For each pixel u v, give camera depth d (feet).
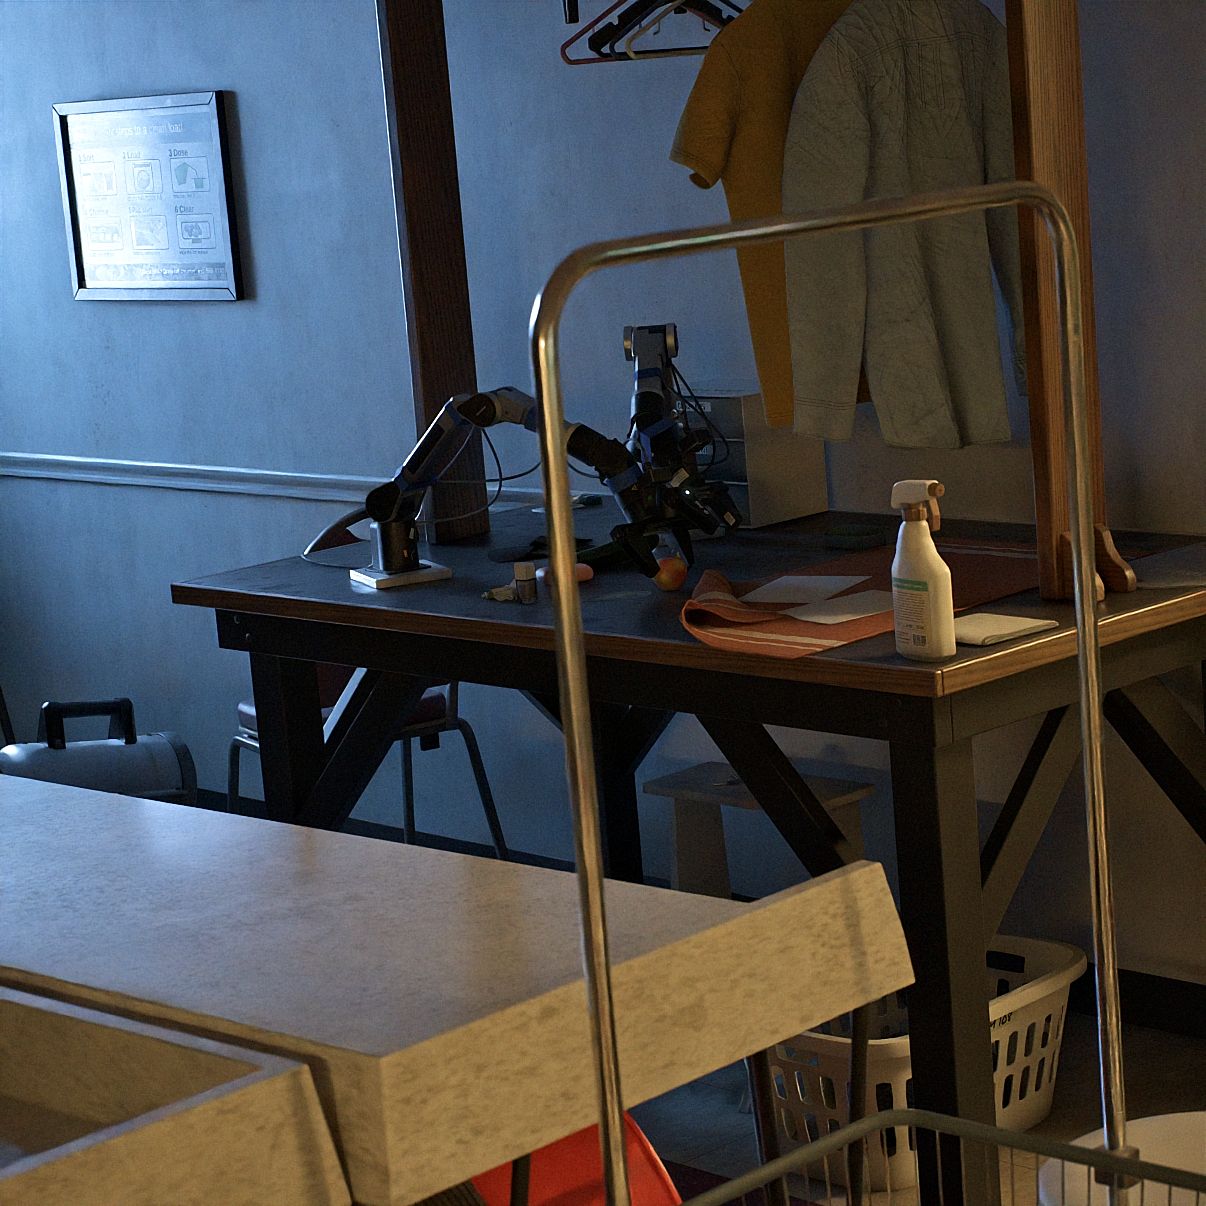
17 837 13.578
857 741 19.538
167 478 24.470
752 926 10.514
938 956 14.947
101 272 24.578
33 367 25.618
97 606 25.582
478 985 10.848
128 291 24.286
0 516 26.417
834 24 15.458
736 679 15.430
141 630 25.175
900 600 14.512
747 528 18.740
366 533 22.788
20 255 25.451
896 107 15.653
